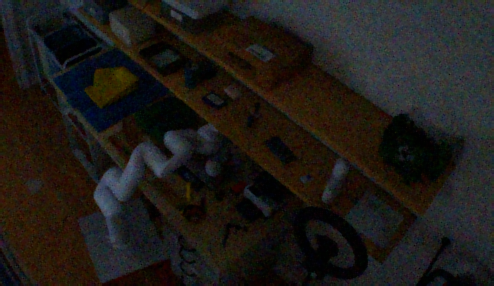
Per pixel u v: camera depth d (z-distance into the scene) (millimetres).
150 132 2143
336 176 1450
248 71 1464
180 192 2032
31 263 2451
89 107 2334
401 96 1381
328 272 1408
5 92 3545
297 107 1410
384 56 1352
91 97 2379
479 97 1148
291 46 1489
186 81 1895
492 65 1062
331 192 1517
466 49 1106
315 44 1552
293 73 1517
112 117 2302
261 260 2316
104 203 1616
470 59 1112
